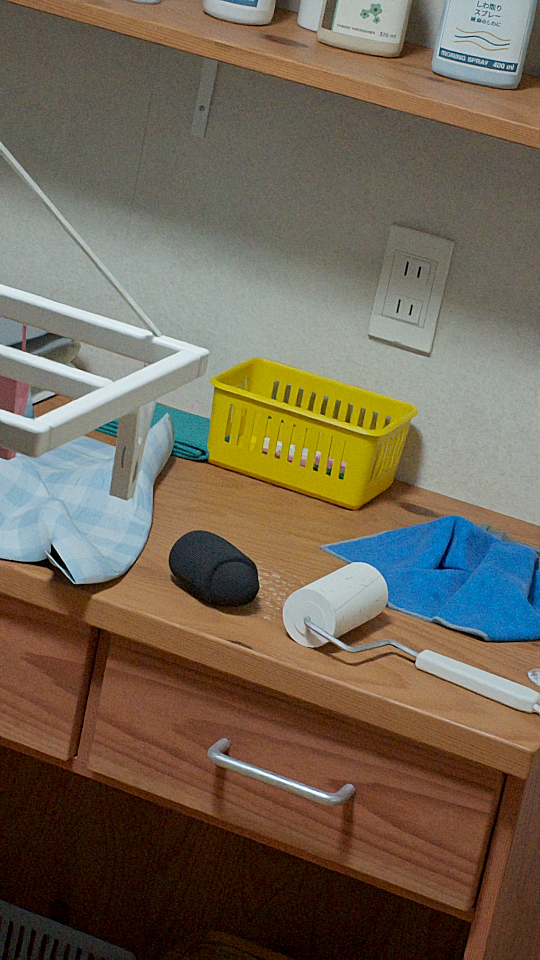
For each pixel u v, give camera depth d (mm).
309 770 2391
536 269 2744
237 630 2403
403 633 2467
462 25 2573
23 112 2930
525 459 2798
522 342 2769
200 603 2444
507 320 2769
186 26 2595
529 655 2475
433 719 2313
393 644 2409
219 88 2833
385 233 2799
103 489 2601
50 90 2911
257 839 2450
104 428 2817
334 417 2872
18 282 2983
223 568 2424
